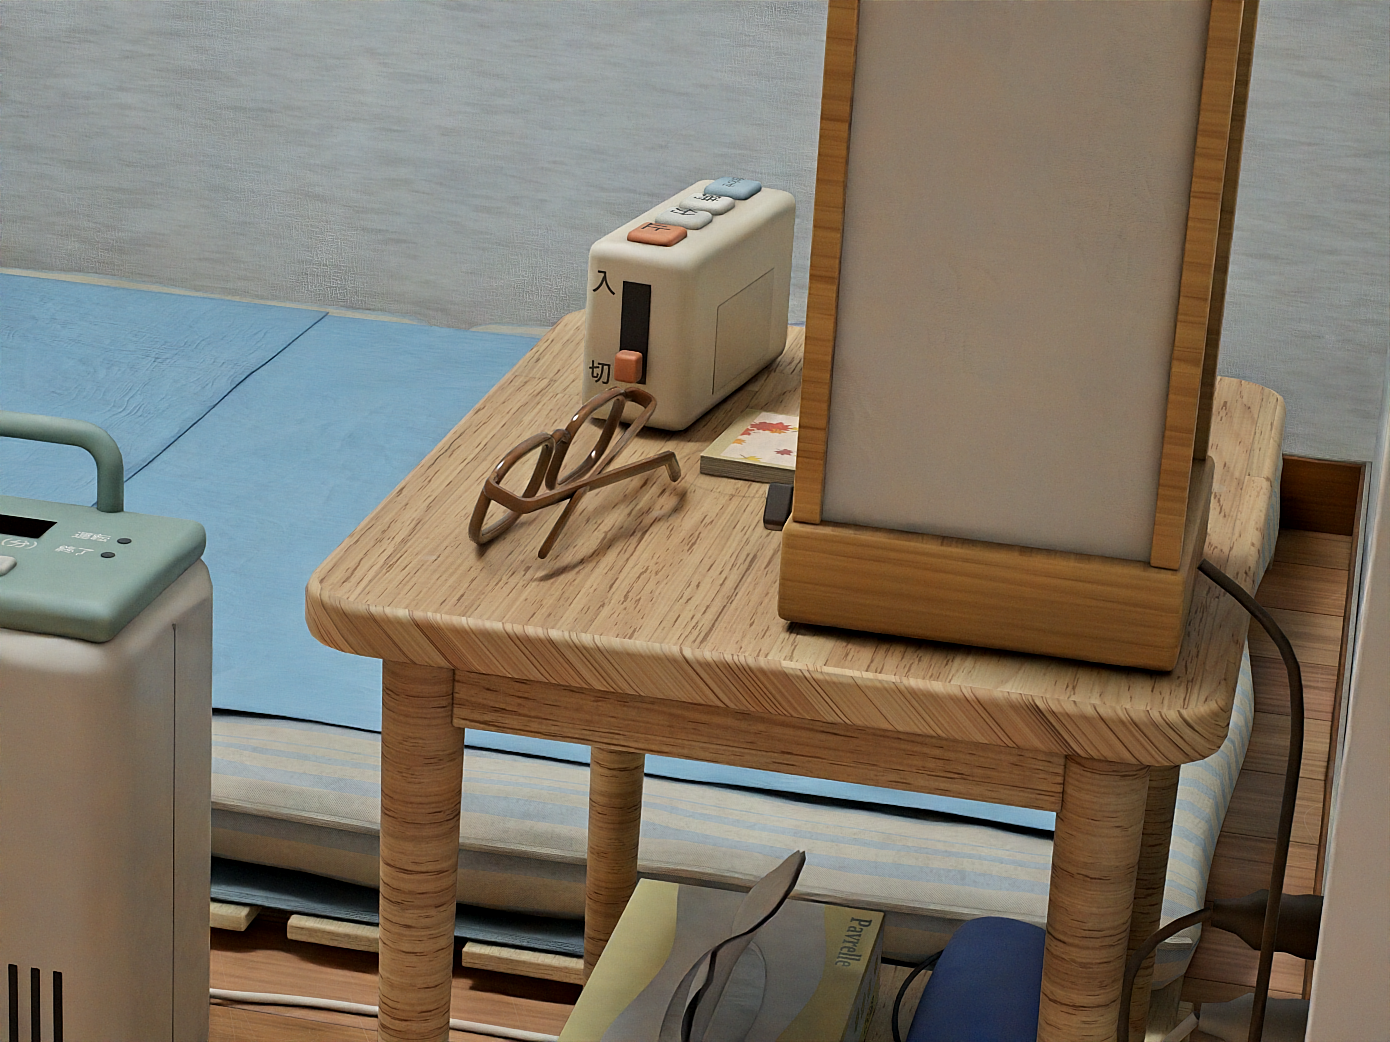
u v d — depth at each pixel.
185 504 2.244
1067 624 1.179
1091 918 1.209
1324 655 2.409
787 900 1.571
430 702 1.240
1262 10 2.549
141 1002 1.615
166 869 1.626
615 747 1.235
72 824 1.556
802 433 1.181
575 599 1.223
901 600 1.190
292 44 2.730
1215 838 1.914
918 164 1.147
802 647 1.191
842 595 1.194
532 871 1.832
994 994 1.506
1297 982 1.918
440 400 2.491
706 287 1.395
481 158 2.725
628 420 1.409
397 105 2.727
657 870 1.814
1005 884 1.793
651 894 1.569
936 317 1.163
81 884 1.567
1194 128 1.122
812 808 1.853
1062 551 1.179
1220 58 1.107
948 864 1.804
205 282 2.814
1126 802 1.194
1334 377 2.627
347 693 1.951
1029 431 1.168
